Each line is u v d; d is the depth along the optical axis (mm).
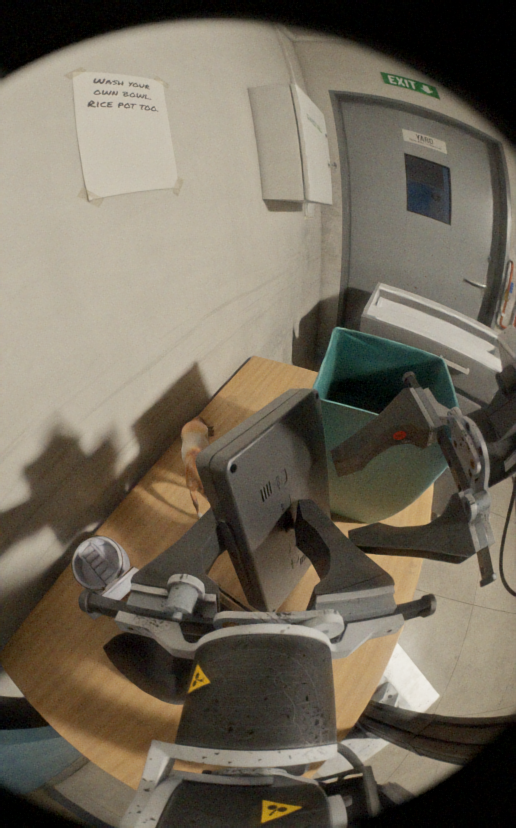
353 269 1325
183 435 486
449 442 144
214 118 311
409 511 446
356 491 365
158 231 395
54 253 265
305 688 54
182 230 439
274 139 428
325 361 330
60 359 347
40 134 123
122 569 416
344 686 253
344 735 181
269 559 165
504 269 599
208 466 135
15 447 321
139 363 492
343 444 184
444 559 117
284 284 952
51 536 417
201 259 522
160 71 129
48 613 372
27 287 256
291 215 806
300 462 176
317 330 1654
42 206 209
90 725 216
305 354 1543
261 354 971
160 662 297
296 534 170
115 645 280
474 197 482
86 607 106
